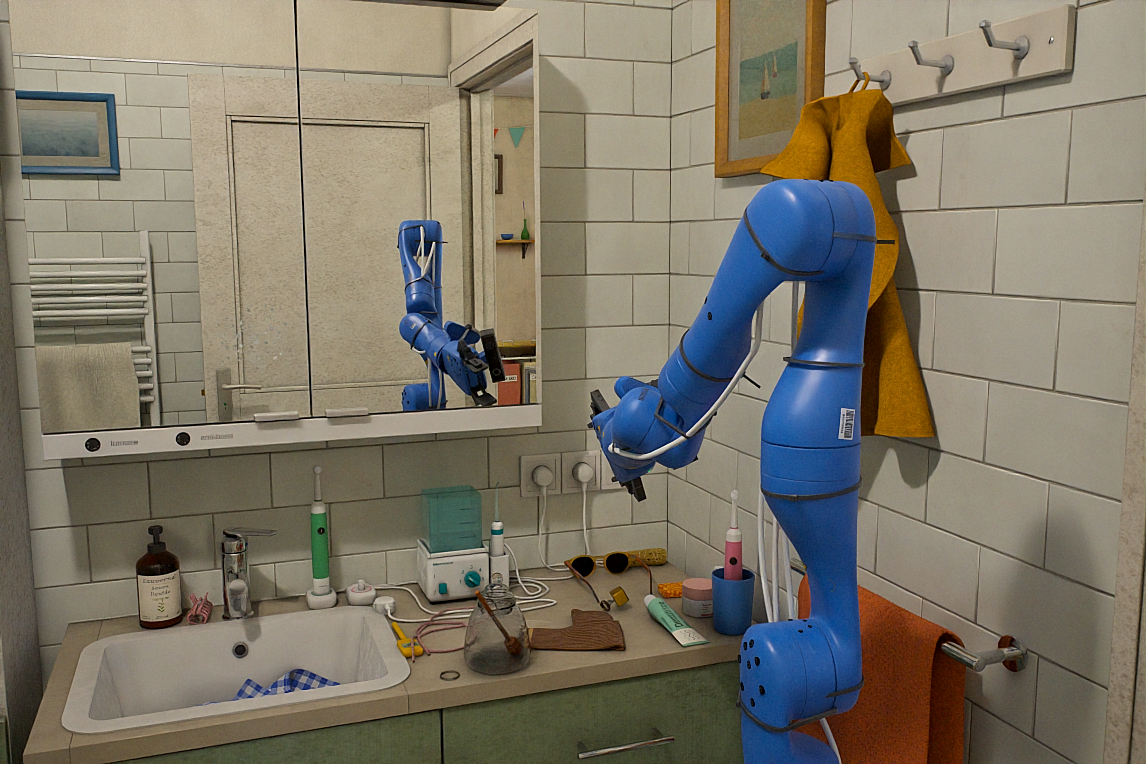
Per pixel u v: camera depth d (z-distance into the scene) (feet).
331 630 5.778
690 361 3.380
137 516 5.757
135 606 5.815
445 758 4.915
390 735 4.796
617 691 5.196
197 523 5.874
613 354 6.642
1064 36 3.515
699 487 6.468
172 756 4.460
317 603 5.885
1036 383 3.780
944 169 4.187
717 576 5.618
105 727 4.447
